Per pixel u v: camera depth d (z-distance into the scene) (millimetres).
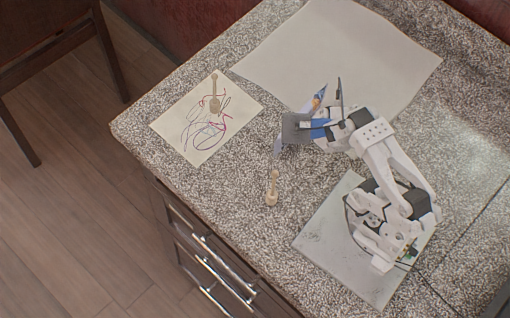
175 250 1604
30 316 1811
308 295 953
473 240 1008
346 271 964
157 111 1102
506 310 951
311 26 1209
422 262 987
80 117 2143
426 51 1191
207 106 1111
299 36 1196
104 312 1826
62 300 1838
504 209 1038
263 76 1147
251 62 1161
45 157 2063
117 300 1844
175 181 1037
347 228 999
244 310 1459
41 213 1967
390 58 1180
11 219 1953
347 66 1166
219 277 1223
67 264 1891
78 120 2137
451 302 957
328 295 955
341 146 879
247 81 1141
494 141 1101
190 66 1152
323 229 996
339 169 1061
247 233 998
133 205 1994
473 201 1042
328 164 1065
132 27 2347
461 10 1138
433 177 1061
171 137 1077
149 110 1102
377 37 1203
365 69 1165
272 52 1175
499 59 1109
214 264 1392
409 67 1171
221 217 1009
